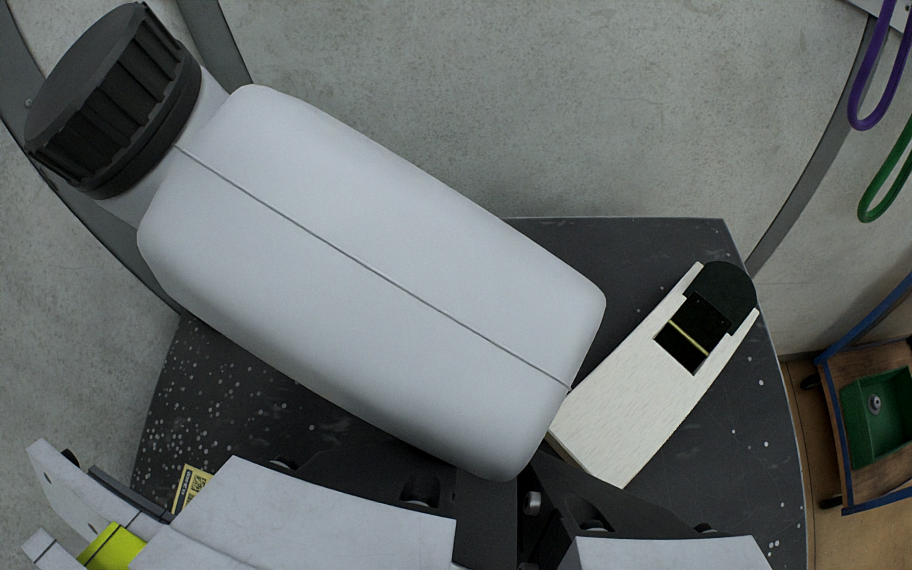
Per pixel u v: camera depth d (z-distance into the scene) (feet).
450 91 1.549
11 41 0.458
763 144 1.541
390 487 0.229
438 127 1.710
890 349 2.996
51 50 0.628
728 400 0.931
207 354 1.226
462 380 0.244
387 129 1.729
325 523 0.172
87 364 0.897
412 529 0.181
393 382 0.237
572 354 0.262
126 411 1.038
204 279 0.221
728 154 1.638
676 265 1.210
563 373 0.260
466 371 0.245
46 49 0.606
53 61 0.651
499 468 0.261
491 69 1.450
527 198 2.050
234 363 1.195
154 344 1.213
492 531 0.845
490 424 0.246
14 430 0.570
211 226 0.221
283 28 1.297
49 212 0.756
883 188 1.514
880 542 2.084
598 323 0.279
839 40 0.942
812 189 1.696
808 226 1.953
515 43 1.345
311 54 1.405
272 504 0.174
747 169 1.691
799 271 2.359
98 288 0.964
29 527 0.509
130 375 1.080
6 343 0.594
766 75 1.236
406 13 1.264
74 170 0.175
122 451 0.984
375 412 0.256
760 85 1.286
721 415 0.912
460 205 0.266
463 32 1.322
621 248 1.277
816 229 1.961
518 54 1.384
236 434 1.051
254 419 1.076
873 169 1.433
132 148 0.188
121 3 0.851
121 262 1.079
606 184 1.916
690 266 1.201
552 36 1.303
